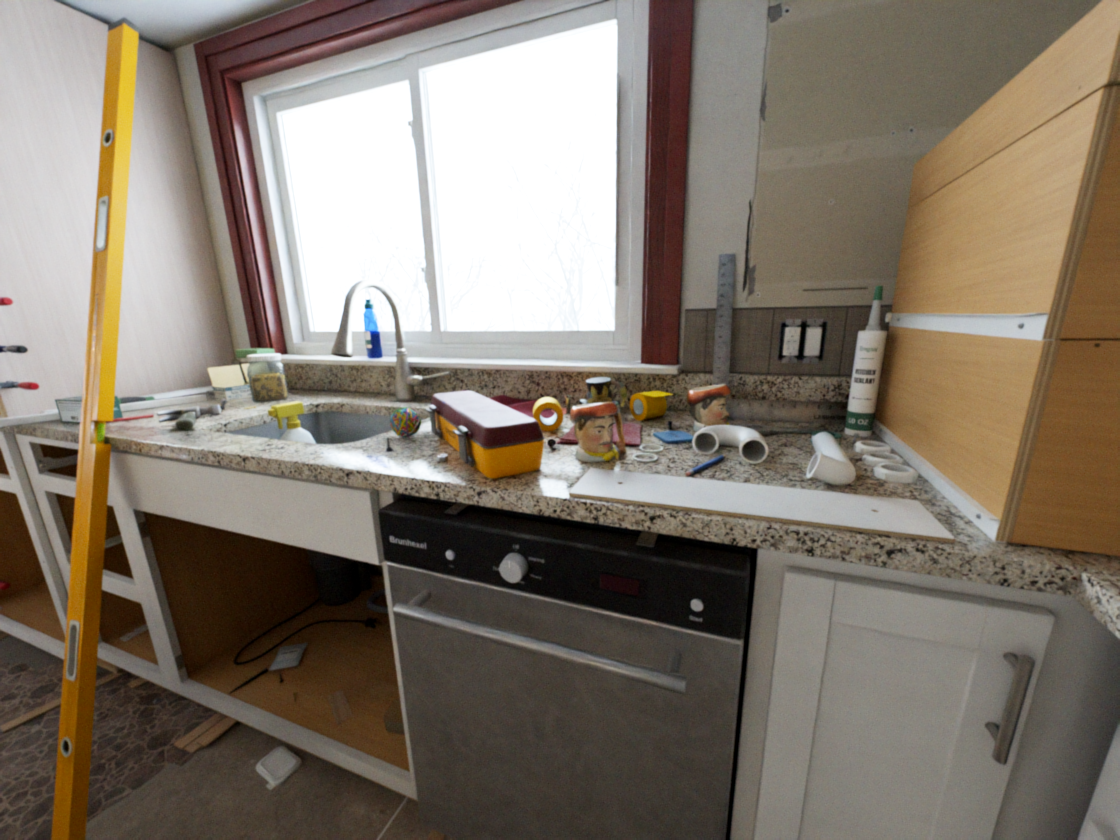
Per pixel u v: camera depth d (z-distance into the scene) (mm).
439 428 982
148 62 1507
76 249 1378
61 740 999
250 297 1707
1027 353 473
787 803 641
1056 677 505
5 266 1249
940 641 519
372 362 1494
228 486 946
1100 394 443
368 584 1606
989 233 569
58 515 1334
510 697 756
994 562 473
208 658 1362
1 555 1769
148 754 1277
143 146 1511
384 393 1573
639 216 1205
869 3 904
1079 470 463
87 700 1000
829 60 947
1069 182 431
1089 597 433
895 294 910
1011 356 501
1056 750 522
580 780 743
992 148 573
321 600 1624
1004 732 489
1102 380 440
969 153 635
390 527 758
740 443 785
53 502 1322
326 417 1459
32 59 1268
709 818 667
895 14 894
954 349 636
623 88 1154
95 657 1013
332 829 1082
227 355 1805
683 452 847
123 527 1186
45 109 1298
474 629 668
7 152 1238
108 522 1457
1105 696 492
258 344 1748
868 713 577
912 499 620
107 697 1474
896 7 891
